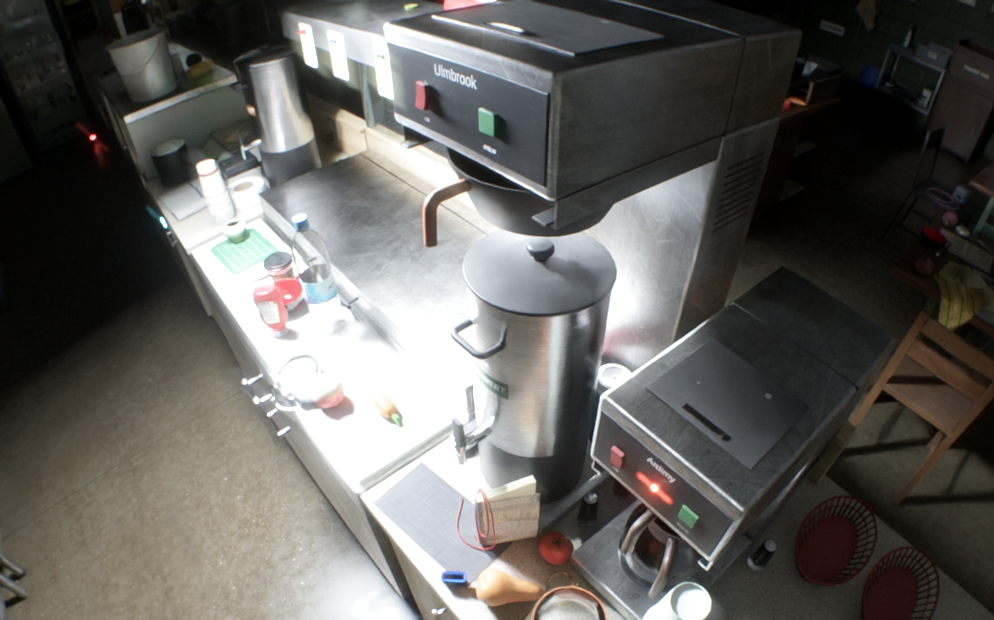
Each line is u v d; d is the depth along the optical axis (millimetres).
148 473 2241
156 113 1962
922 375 2007
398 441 1238
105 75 2392
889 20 4706
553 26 524
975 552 1981
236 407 2480
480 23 533
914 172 4249
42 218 3807
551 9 582
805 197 3762
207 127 2154
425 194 1738
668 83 517
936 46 4454
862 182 4007
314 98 2170
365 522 1319
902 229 3569
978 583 1893
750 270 3144
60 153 4571
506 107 490
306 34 1362
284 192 1780
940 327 1644
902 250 3386
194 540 2048
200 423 2420
